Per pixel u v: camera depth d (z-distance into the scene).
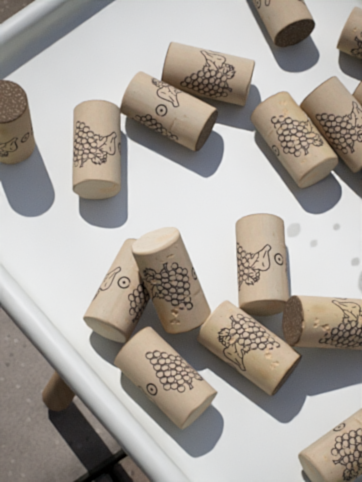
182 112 0.592
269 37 0.638
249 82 0.602
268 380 0.546
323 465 0.527
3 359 1.360
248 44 0.636
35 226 0.592
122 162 0.607
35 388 1.349
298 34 0.627
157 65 0.629
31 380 1.352
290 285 0.585
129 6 0.643
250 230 0.571
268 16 0.623
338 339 0.550
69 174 0.604
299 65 0.632
